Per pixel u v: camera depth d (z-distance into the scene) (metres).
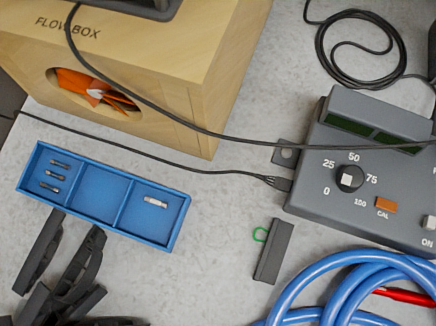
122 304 0.319
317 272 0.299
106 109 0.325
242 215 0.337
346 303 0.296
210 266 0.327
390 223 0.296
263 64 0.375
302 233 0.332
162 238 0.331
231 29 0.231
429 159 0.310
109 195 0.341
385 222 0.297
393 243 0.303
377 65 0.374
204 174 0.348
